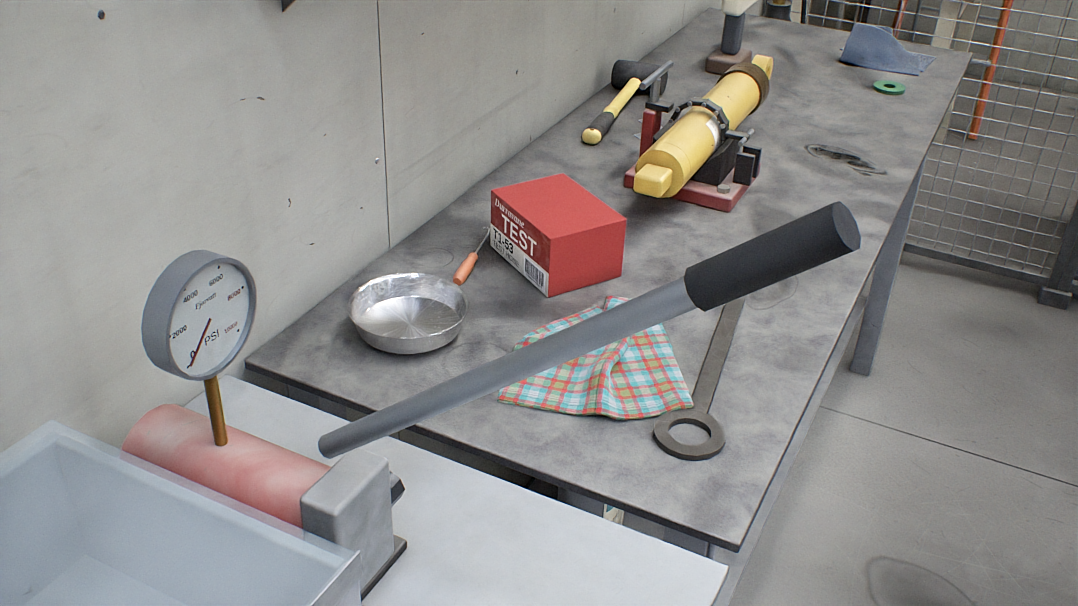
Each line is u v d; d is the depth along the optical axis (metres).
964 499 2.322
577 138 1.819
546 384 1.204
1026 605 2.067
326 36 1.225
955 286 3.111
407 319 1.296
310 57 1.209
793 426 1.161
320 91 1.244
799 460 2.416
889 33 2.197
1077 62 4.482
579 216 1.376
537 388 1.197
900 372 2.727
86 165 0.957
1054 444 2.496
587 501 1.739
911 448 2.466
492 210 1.446
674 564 0.980
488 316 1.330
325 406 1.264
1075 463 2.440
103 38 0.935
